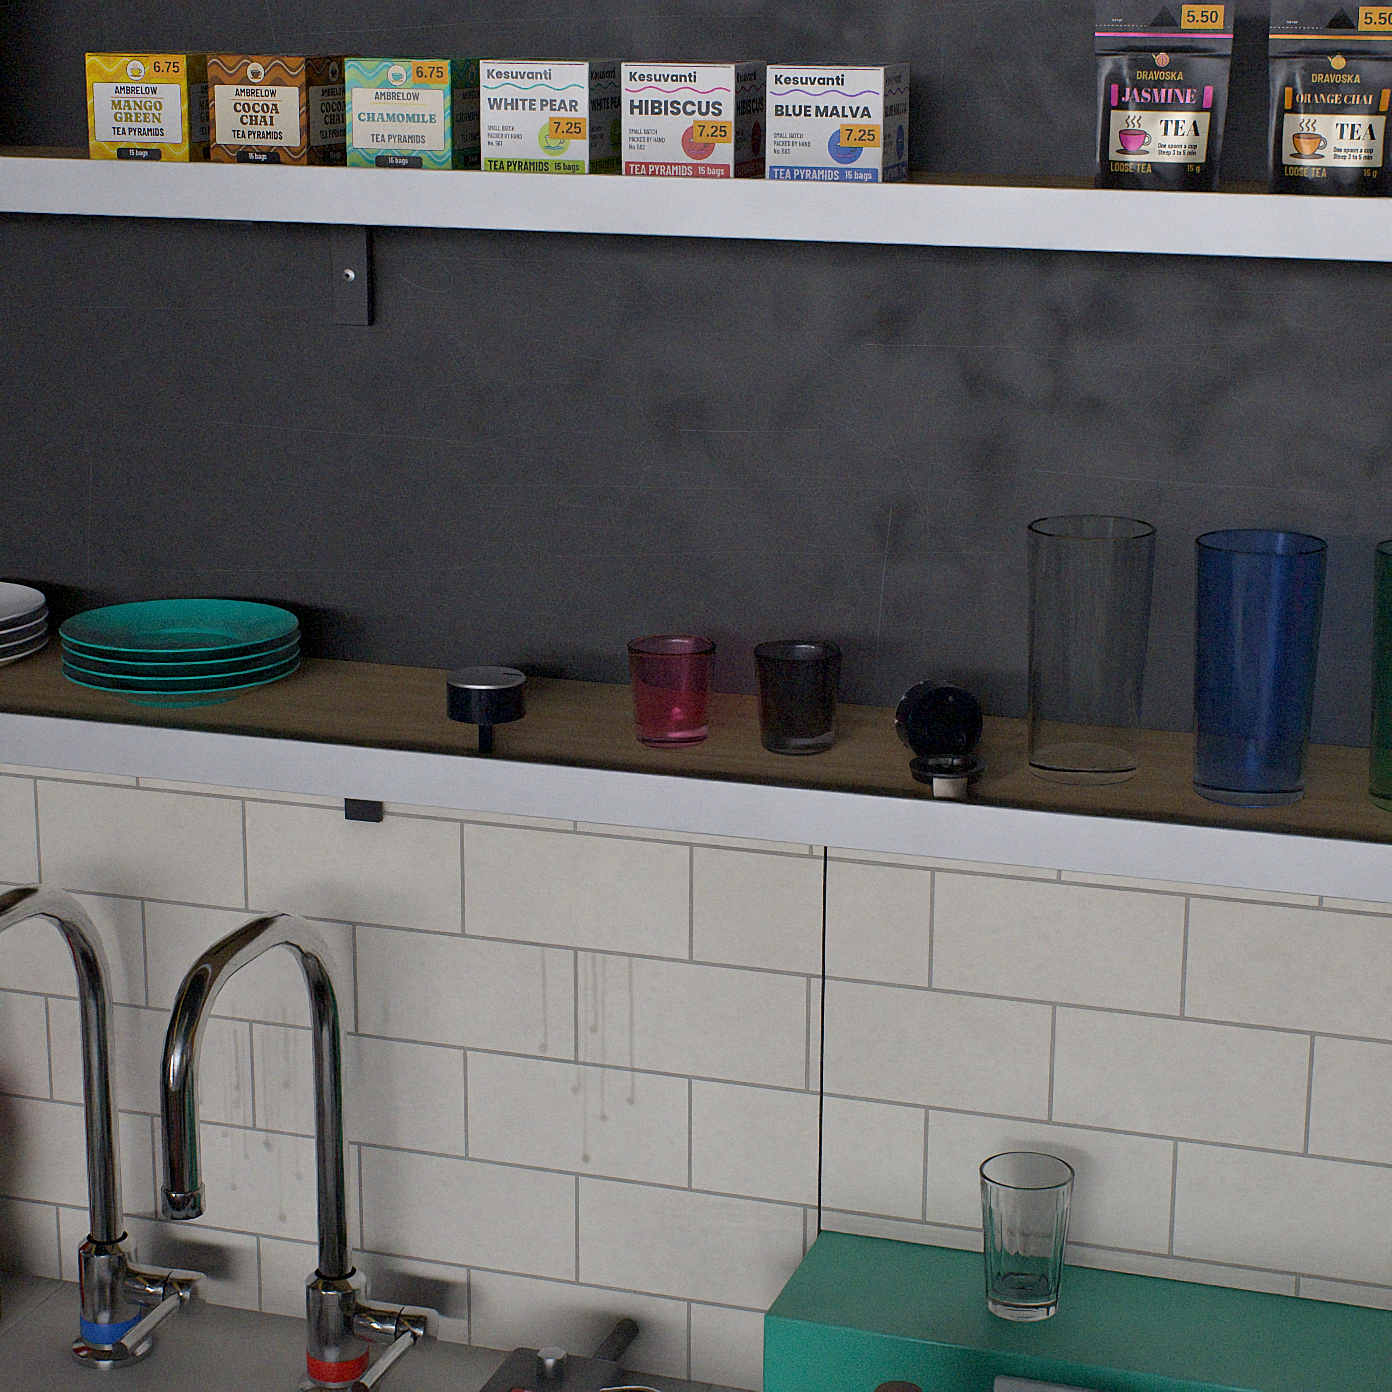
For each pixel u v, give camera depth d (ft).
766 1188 5.954
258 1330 6.324
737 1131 5.945
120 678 5.499
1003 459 5.474
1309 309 5.235
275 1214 6.341
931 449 5.513
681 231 4.902
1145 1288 5.689
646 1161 6.026
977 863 5.648
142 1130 6.399
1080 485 5.440
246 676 5.582
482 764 5.175
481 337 5.745
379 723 5.508
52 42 5.888
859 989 5.787
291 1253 6.352
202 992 5.283
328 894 6.115
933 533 5.550
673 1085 5.966
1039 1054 5.700
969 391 5.464
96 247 5.963
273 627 5.743
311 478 5.933
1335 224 4.567
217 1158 6.354
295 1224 6.331
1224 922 5.521
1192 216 4.632
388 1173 6.227
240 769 5.332
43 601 5.892
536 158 5.137
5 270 6.041
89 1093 6.054
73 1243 6.527
